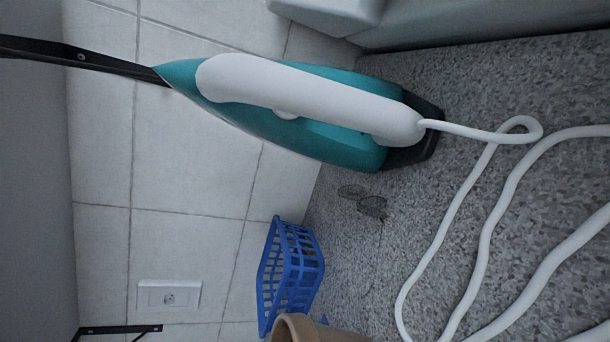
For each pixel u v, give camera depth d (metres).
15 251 0.294
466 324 0.170
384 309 0.247
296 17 0.308
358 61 0.395
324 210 0.422
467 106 0.198
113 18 0.313
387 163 0.263
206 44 0.349
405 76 0.277
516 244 0.150
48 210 0.339
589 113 0.129
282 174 0.463
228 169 0.433
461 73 0.208
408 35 0.242
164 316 0.534
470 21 0.175
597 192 0.122
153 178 0.408
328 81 0.162
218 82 0.156
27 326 0.338
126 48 0.329
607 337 0.108
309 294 0.388
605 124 0.121
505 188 0.156
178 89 0.227
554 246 0.134
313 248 0.415
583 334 0.115
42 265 0.347
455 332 0.176
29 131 0.283
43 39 0.279
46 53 0.283
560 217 0.133
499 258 0.158
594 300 0.117
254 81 0.148
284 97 0.154
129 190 0.406
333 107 0.162
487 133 0.146
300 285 0.458
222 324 0.588
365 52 0.408
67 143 0.354
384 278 0.255
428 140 0.216
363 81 0.242
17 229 0.291
